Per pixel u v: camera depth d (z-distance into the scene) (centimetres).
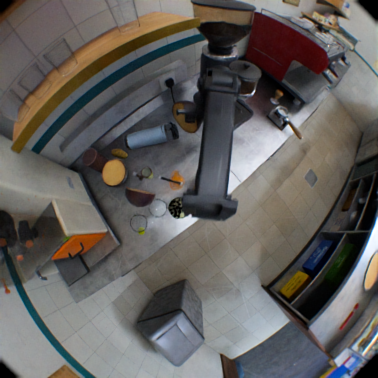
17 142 20.3
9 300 21.3
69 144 52.6
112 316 73.2
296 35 35.6
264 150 69.3
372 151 98.7
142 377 39.0
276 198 150.5
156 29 22.6
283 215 146.0
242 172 67.9
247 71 42.5
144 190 69.5
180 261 145.1
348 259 70.0
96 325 56.5
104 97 52.6
